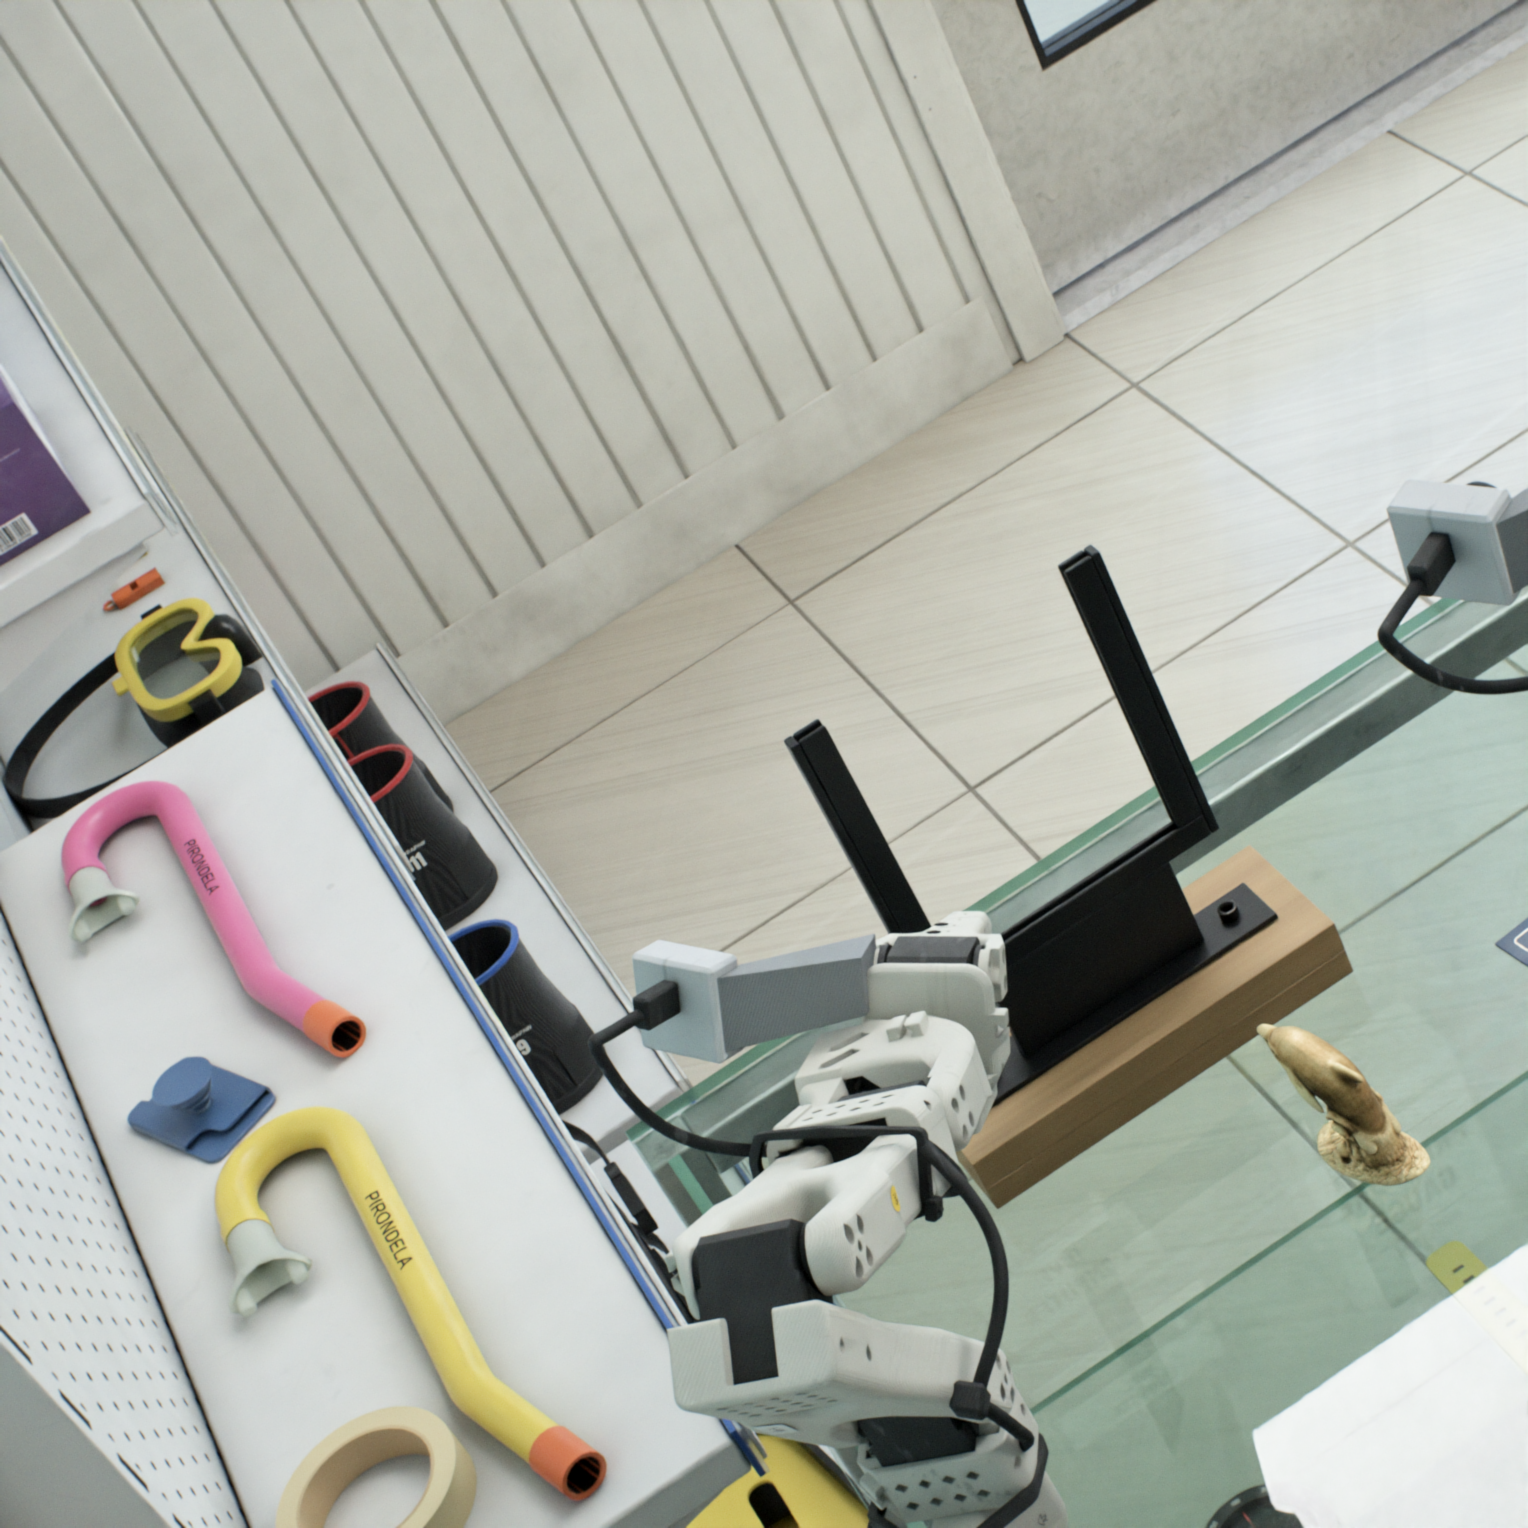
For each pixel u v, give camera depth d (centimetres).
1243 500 322.0
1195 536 320.6
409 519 333.3
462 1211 178.7
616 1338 166.7
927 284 347.2
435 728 319.8
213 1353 177.8
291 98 306.1
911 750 312.0
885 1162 93.9
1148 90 356.5
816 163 334.2
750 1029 106.3
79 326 307.8
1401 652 93.3
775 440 347.9
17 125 296.1
